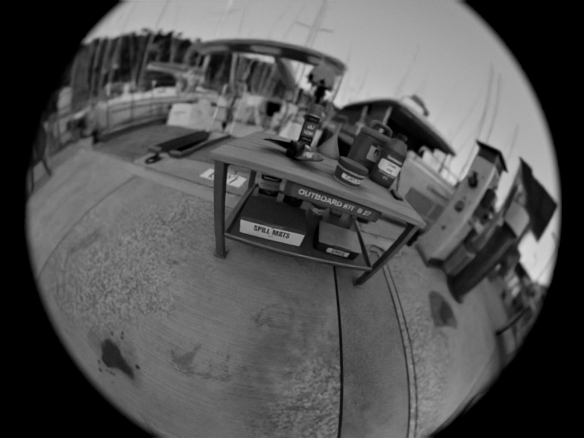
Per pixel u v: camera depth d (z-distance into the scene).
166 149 1.338
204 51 1.921
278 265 0.643
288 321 0.450
